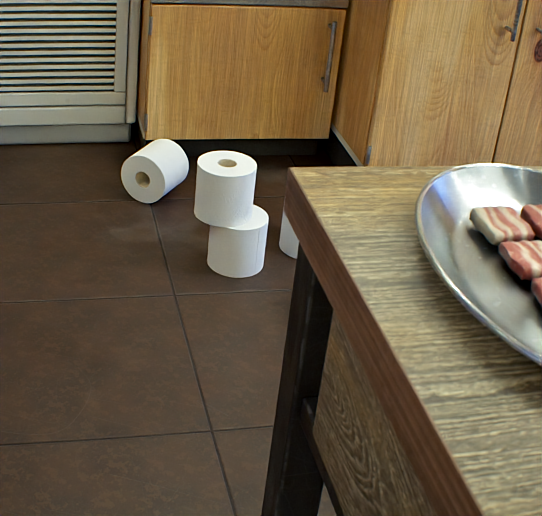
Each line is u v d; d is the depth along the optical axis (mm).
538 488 435
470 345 534
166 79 2202
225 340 1726
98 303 1788
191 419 1528
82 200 2137
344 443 627
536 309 572
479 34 2053
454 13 2012
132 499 1359
